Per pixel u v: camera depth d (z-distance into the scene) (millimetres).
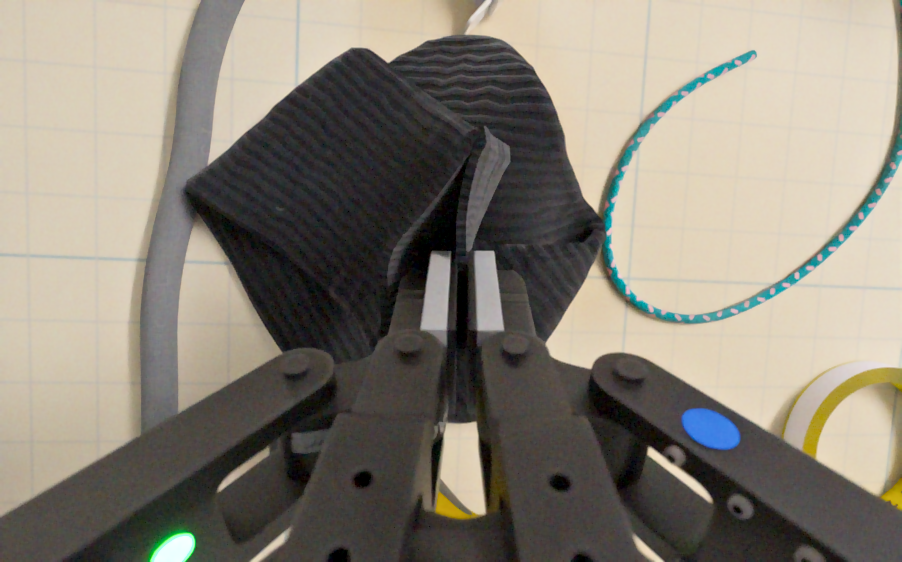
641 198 217
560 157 170
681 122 217
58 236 187
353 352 201
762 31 218
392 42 197
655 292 222
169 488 59
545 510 50
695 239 222
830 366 237
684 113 216
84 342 191
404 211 175
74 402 193
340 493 52
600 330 220
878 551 51
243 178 177
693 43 214
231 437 66
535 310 182
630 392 73
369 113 183
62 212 187
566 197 182
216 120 191
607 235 211
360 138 184
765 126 222
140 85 186
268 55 192
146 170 189
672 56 214
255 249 192
